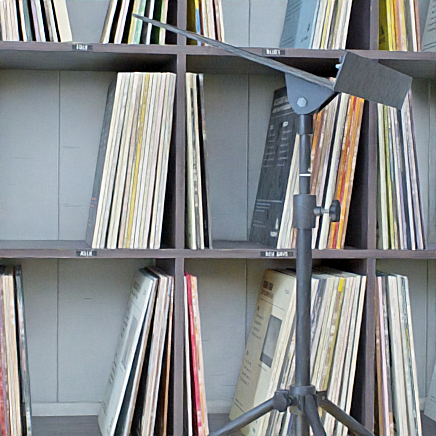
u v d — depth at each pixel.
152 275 2.429
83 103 2.703
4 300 2.298
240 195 2.755
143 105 2.331
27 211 2.692
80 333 2.713
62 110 2.697
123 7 2.318
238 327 2.761
